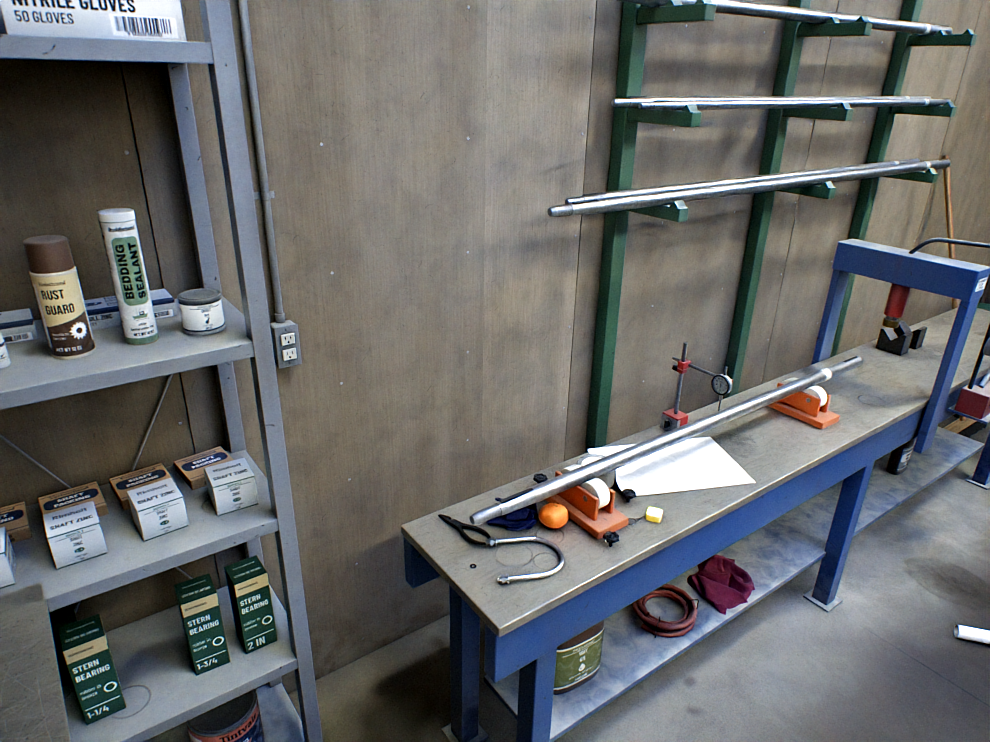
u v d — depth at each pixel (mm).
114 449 1528
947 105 2728
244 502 1449
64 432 1454
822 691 2148
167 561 1310
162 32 1061
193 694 1495
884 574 2663
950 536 2895
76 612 1606
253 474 1441
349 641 2167
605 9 1904
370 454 1958
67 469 1483
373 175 1667
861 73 2763
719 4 1963
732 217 2586
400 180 1714
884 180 3182
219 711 1698
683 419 2037
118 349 1212
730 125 2393
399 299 1835
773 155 2518
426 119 1699
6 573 1214
